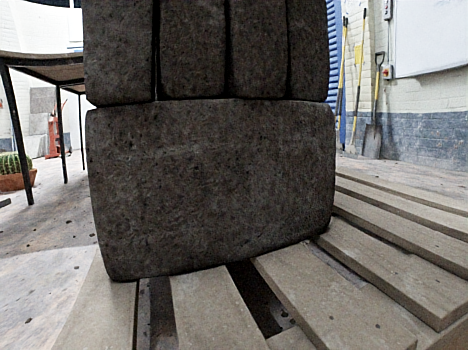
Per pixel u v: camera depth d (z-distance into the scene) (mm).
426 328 210
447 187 1093
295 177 366
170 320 414
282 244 377
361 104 2259
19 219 866
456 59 1408
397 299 245
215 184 317
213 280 308
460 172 1424
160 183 289
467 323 224
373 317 212
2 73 928
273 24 306
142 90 256
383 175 1435
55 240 687
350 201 571
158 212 293
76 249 643
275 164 348
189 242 315
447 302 218
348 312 227
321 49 356
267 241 364
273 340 227
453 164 1479
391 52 1882
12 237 704
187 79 281
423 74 1584
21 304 413
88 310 230
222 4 280
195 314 246
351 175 837
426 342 196
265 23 302
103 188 261
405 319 222
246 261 620
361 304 234
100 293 262
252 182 338
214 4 276
